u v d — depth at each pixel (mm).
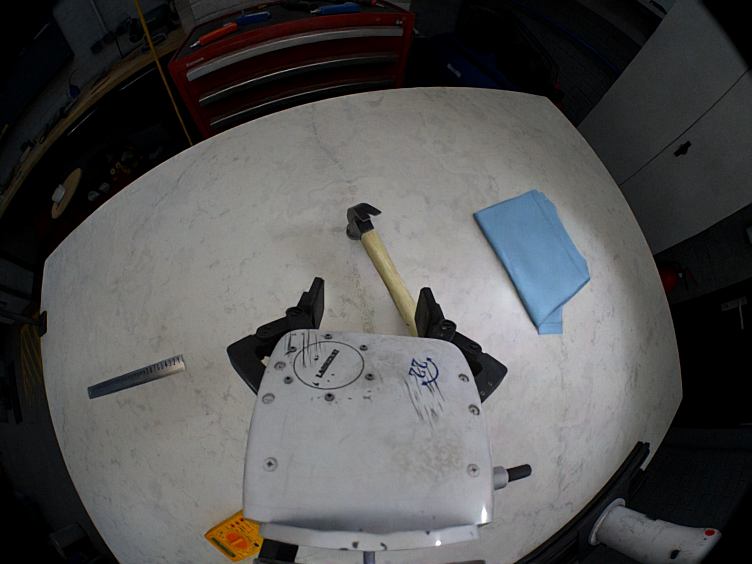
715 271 417
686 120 244
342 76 580
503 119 500
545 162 471
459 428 79
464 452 70
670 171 409
